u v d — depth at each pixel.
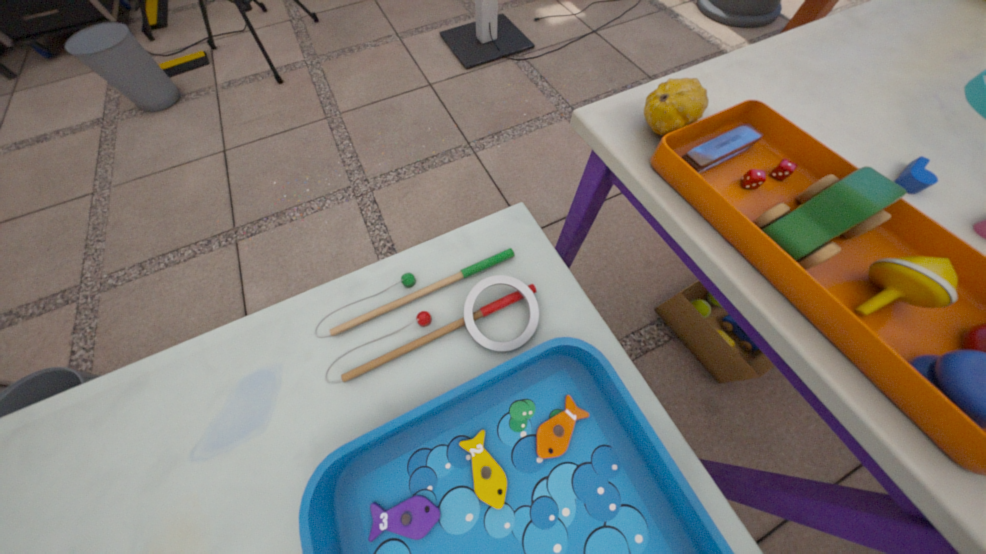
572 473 0.360
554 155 1.381
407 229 1.225
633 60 1.681
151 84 1.515
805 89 0.418
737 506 0.803
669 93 0.339
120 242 1.237
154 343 1.046
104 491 0.369
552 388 0.402
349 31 1.900
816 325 0.270
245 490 0.366
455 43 1.766
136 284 1.150
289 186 1.345
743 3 1.727
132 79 1.457
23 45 1.941
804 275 0.262
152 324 1.077
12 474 0.380
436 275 0.486
